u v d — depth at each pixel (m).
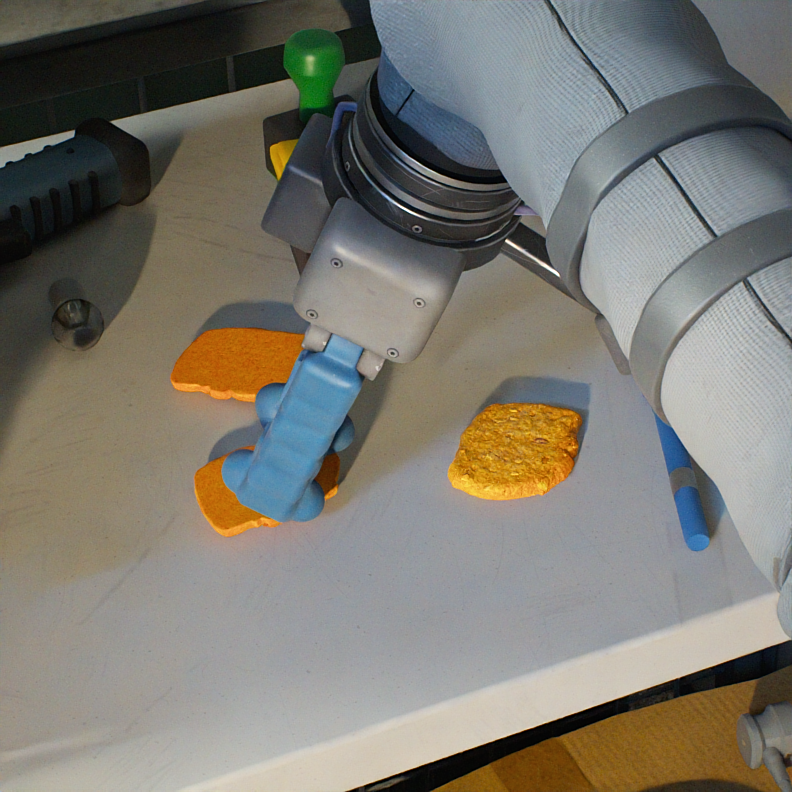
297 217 0.781
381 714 0.813
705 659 0.860
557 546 0.882
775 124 0.628
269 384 0.903
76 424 0.953
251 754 0.799
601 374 0.970
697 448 0.601
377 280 0.743
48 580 0.876
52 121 1.191
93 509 0.909
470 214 0.744
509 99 0.655
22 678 0.833
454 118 0.722
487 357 0.982
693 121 0.616
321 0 1.163
